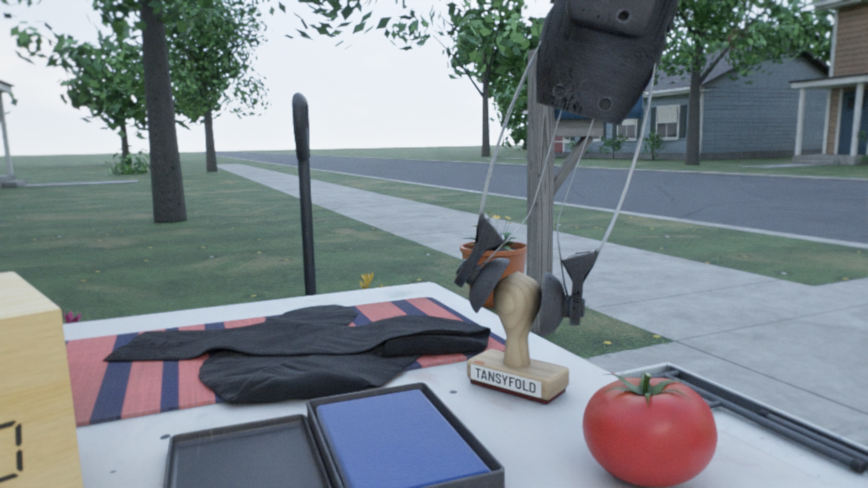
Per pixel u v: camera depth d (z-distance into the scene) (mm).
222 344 452
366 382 380
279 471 292
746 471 290
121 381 410
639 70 314
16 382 216
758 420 1820
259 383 377
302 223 1101
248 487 279
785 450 1689
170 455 299
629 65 312
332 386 377
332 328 504
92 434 341
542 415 353
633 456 258
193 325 537
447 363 438
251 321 546
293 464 299
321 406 339
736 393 1986
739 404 1970
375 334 479
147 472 299
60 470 229
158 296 3718
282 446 317
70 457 230
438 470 270
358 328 506
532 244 2785
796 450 1688
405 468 272
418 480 262
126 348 469
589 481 284
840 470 1583
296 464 298
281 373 392
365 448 291
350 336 483
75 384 406
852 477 1549
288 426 338
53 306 225
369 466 274
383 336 461
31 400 220
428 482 261
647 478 260
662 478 258
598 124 2788
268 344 467
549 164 2715
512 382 377
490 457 278
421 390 365
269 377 382
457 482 258
